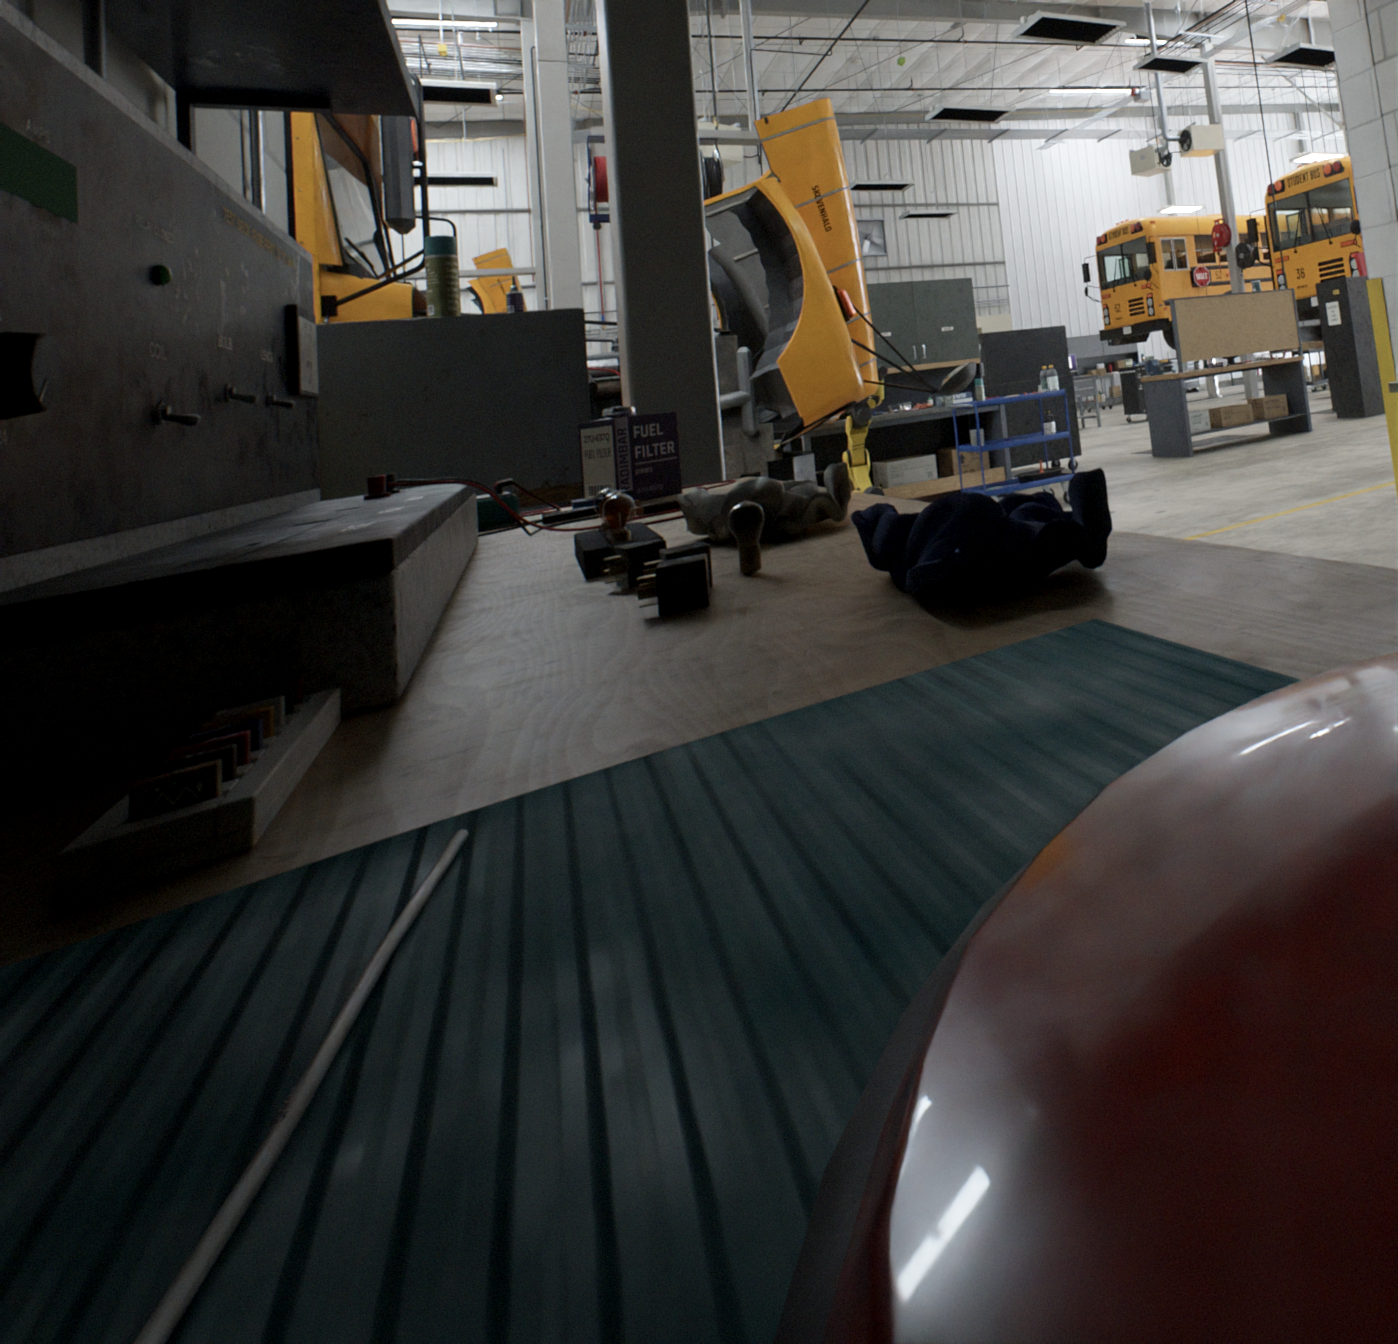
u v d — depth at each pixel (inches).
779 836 9.32
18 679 14.69
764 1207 5.06
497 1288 4.87
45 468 18.76
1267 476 295.40
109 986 8.47
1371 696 5.67
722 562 28.58
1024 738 11.05
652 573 23.95
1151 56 630.50
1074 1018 3.63
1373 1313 2.37
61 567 19.38
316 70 50.11
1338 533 194.58
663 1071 6.20
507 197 743.19
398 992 7.59
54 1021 8.06
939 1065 3.67
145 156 24.46
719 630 19.45
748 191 260.85
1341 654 13.00
